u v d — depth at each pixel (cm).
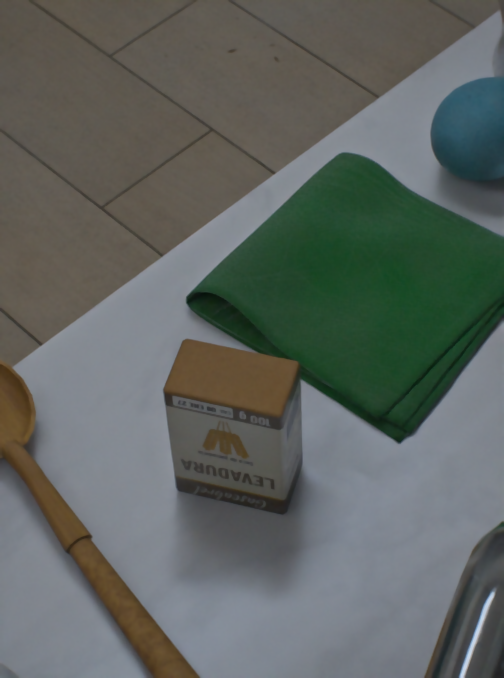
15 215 220.8
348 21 241.8
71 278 213.7
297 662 82.3
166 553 86.4
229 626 83.6
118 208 220.9
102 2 246.4
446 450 89.6
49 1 247.1
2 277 214.3
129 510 88.1
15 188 223.8
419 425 90.7
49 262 215.5
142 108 232.3
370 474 88.9
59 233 218.6
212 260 98.5
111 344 94.9
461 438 90.1
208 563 85.9
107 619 84.1
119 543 86.8
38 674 82.4
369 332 93.8
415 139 104.0
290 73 235.5
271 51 238.4
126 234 218.0
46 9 246.0
